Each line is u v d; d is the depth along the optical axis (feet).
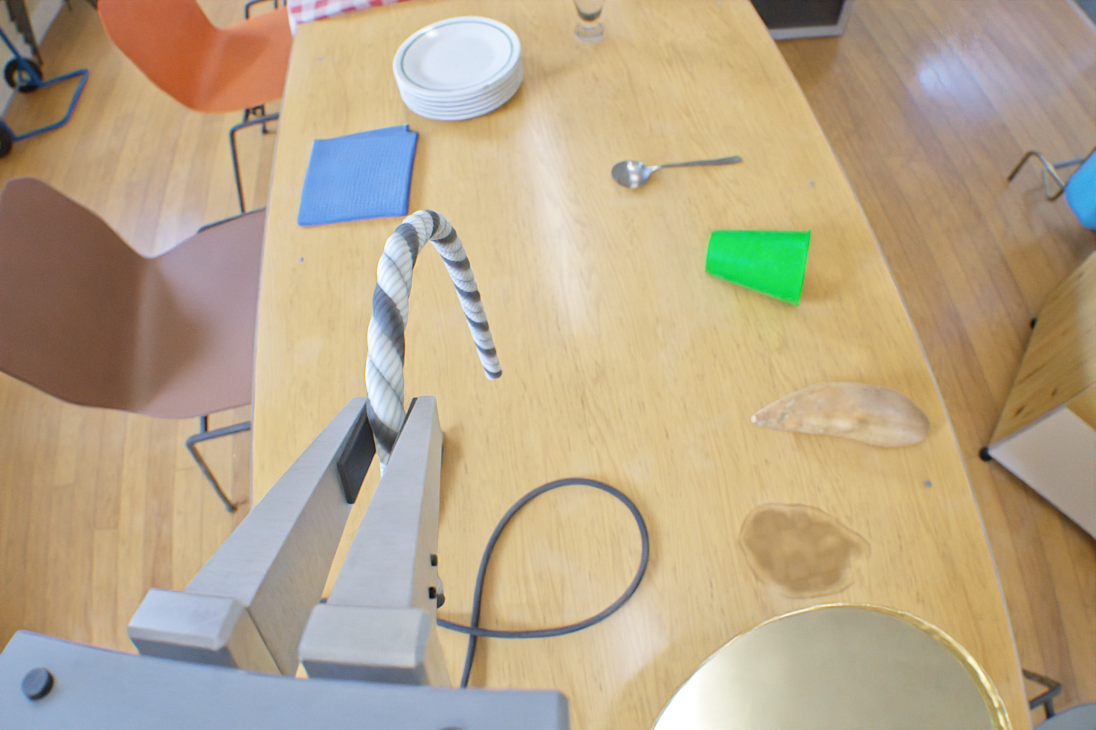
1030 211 5.237
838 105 5.788
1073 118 5.824
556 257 2.286
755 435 1.992
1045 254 5.030
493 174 2.459
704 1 2.920
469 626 1.745
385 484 0.455
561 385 2.084
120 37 3.319
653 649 1.741
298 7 3.036
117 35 3.289
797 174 2.424
